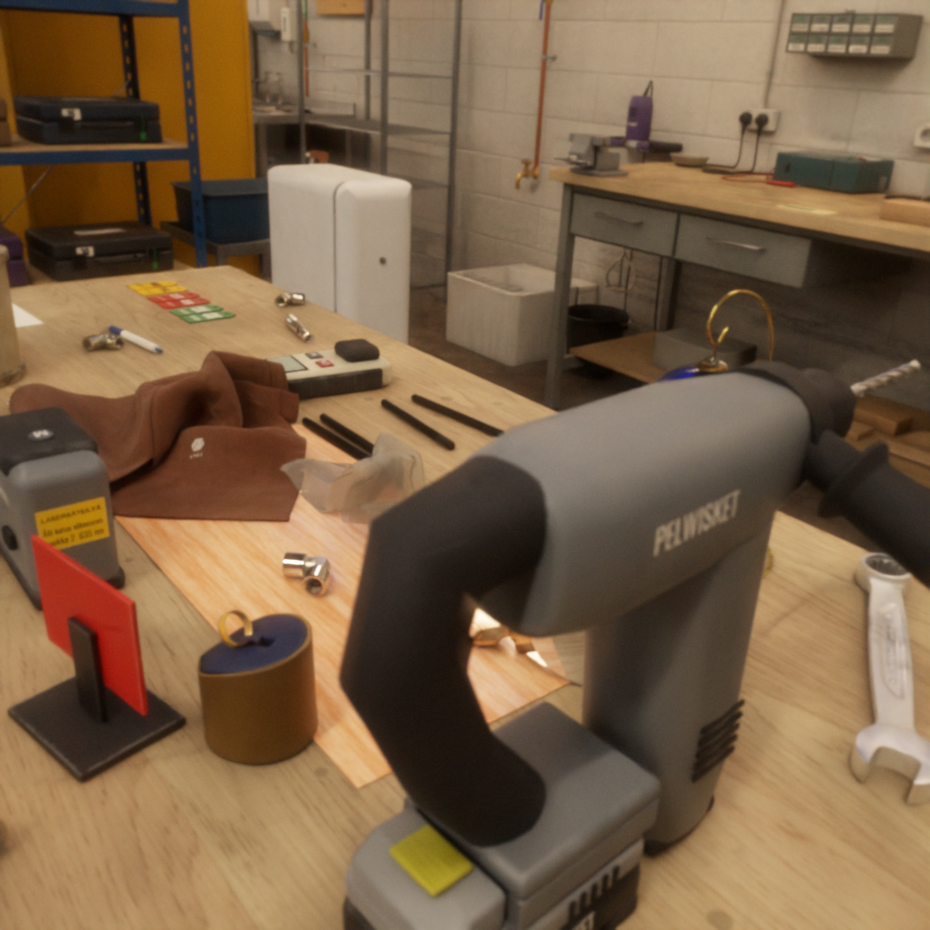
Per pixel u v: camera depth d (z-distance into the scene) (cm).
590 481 30.7
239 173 374.4
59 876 42.4
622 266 387.8
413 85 491.0
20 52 312.0
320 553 70.0
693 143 360.7
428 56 475.9
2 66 315.3
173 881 42.4
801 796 49.2
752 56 332.8
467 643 31.4
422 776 31.6
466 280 411.9
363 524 74.6
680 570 34.5
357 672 29.4
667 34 359.0
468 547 28.3
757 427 36.4
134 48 307.5
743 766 51.1
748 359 325.4
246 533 72.4
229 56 355.6
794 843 46.2
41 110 263.8
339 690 55.3
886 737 51.6
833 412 43.0
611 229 308.6
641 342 365.4
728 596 38.4
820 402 40.6
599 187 302.9
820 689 57.7
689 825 45.2
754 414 36.8
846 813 48.2
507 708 54.5
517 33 422.4
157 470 81.1
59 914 40.6
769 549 73.5
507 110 438.7
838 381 44.3
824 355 336.4
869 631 62.0
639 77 374.1
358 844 44.9
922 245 225.1
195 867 43.2
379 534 28.7
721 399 37.2
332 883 42.7
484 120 453.0
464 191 477.1
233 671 47.2
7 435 62.1
